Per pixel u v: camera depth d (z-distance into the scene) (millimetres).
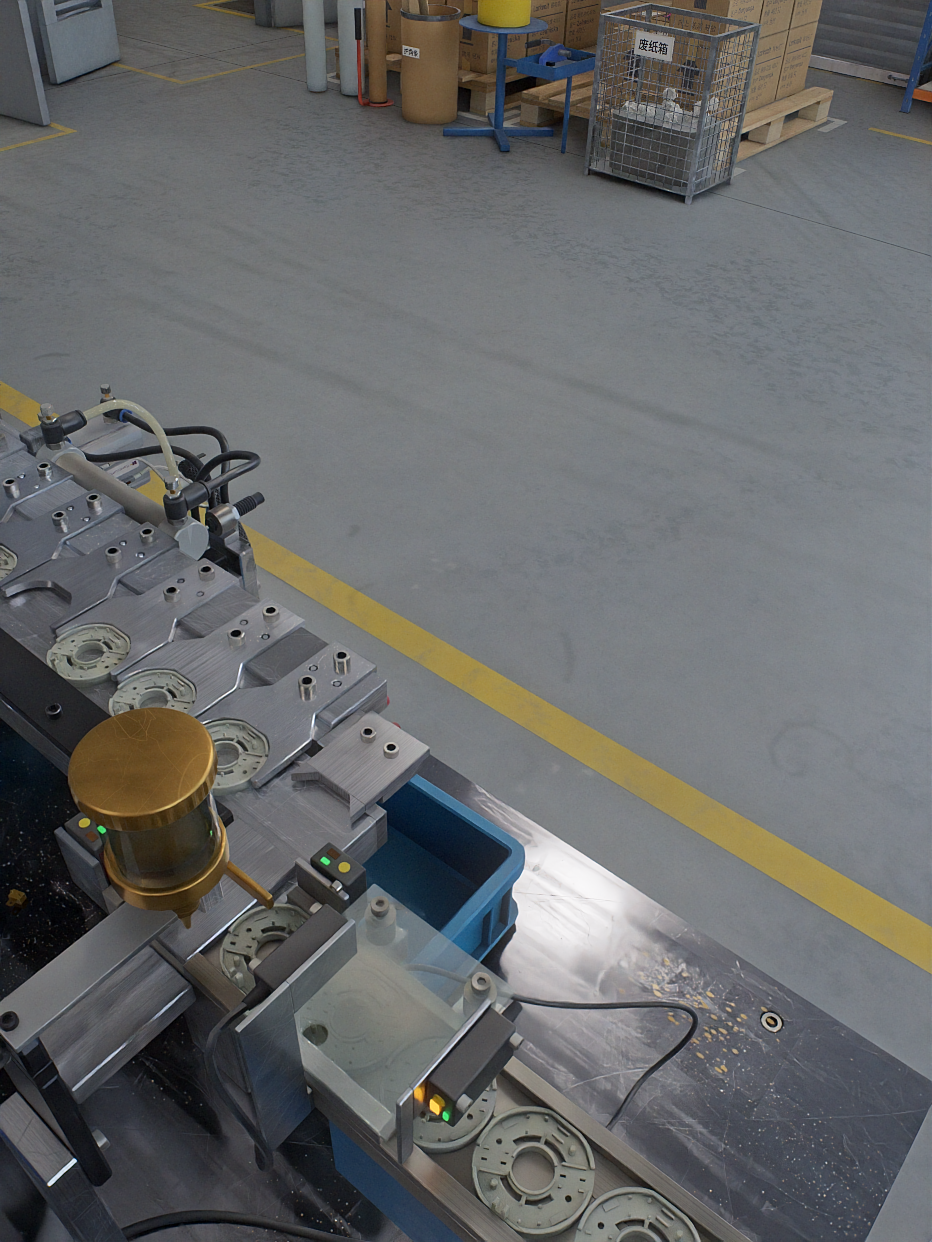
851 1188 560
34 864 704
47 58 4942
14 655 494
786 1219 548
